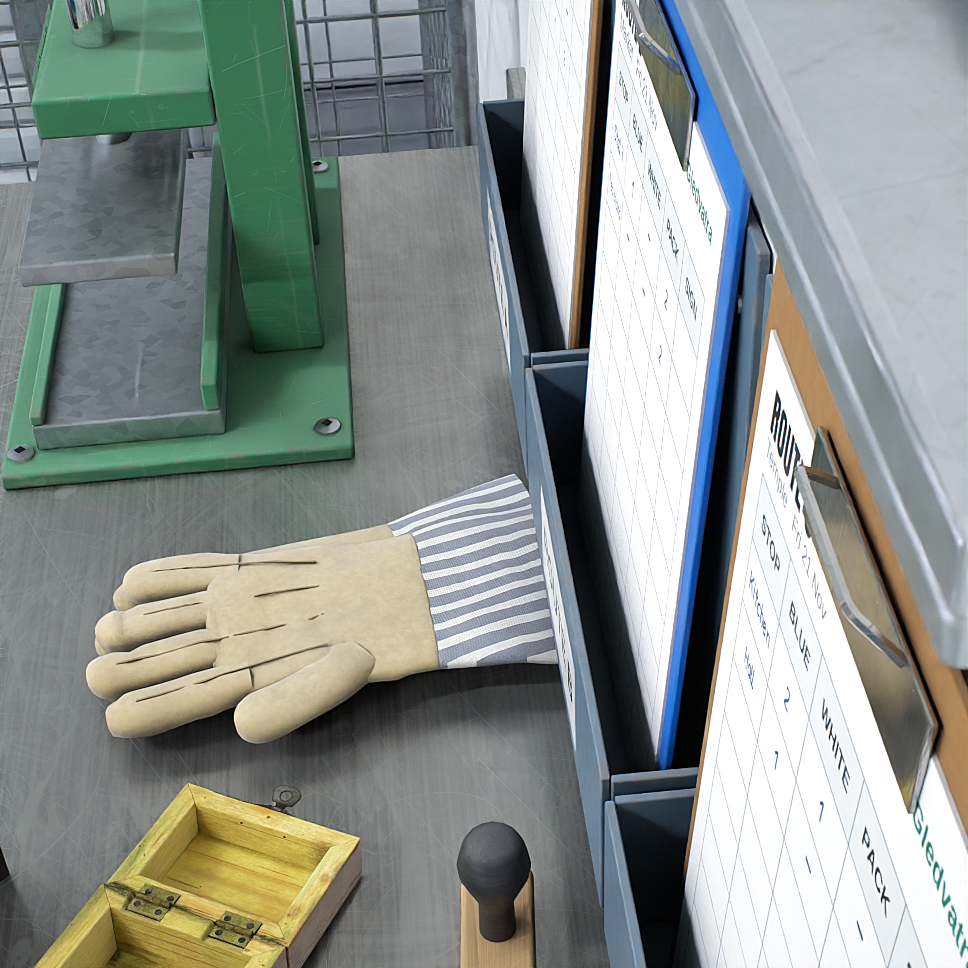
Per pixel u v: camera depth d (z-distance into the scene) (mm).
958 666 178
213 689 857
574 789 842
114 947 771
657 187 642
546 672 901
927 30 270
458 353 1116
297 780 853
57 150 1066
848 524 414
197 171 1243
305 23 1318
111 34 1032
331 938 783
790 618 478
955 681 358
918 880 379
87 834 833
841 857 438
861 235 227
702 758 608
